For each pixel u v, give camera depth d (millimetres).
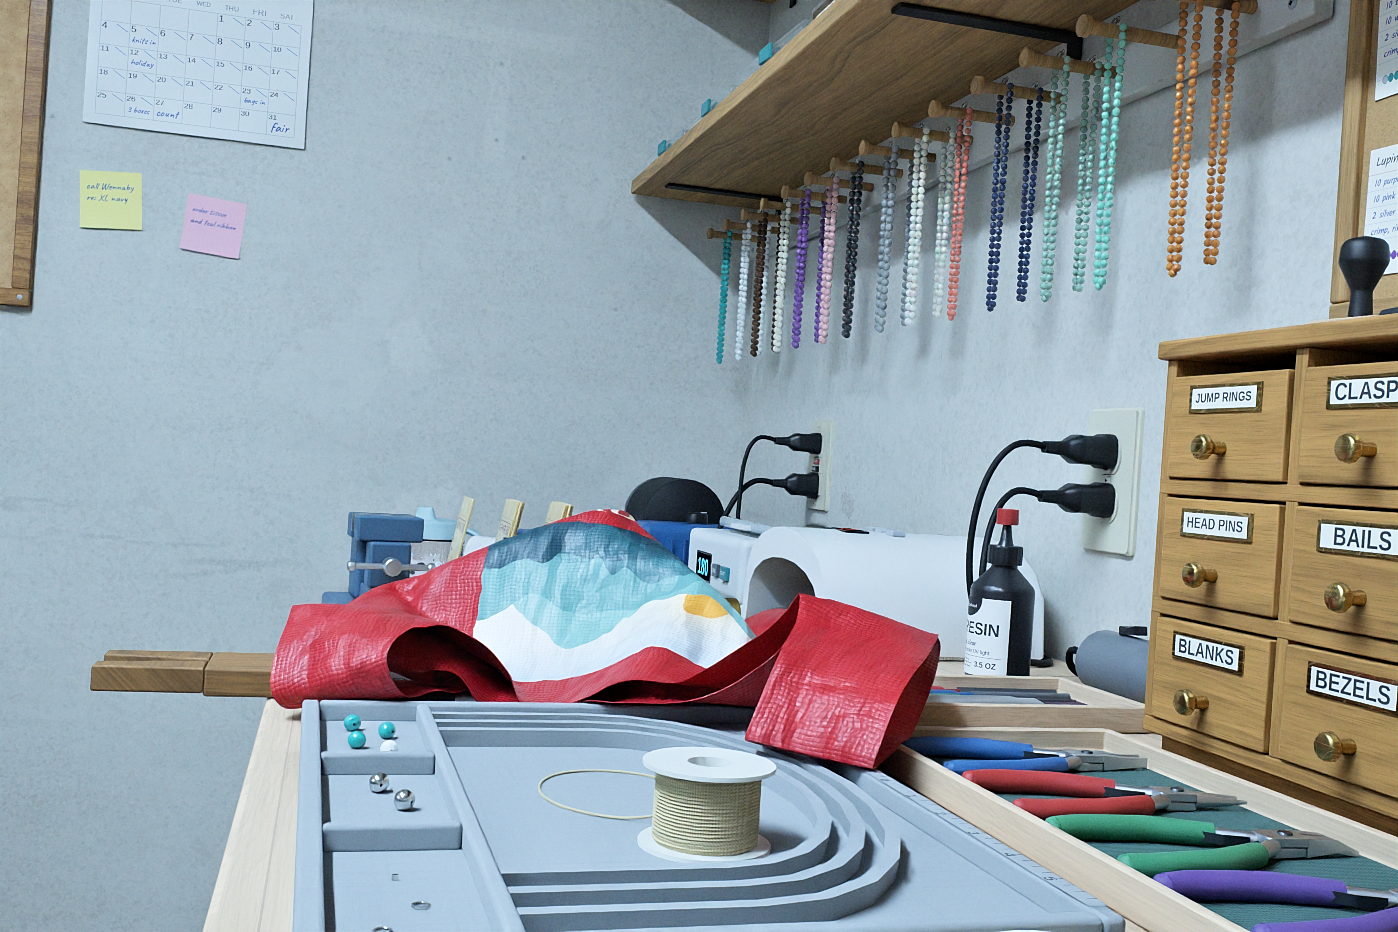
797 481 1640
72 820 1759
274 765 564
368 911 382
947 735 668
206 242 1786
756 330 1731
